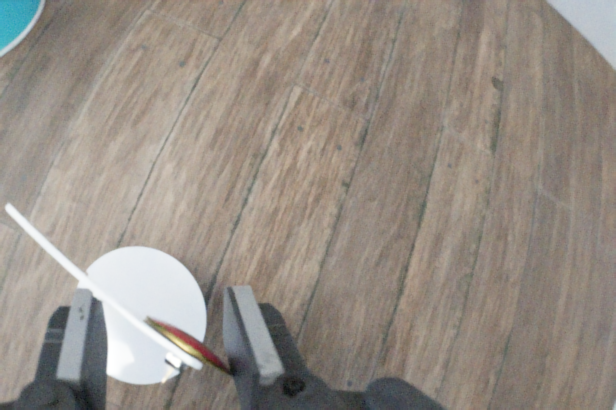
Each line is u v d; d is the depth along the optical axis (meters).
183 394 0.204
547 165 0.338
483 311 0.281
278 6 0.274
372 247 0.260
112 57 0.227
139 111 0.227
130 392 0.194
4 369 0.170
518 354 0.286
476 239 0.290
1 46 0.196
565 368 0.303
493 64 0.339
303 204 0.250
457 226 0.286
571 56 0.401
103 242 0.206
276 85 0.260
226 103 0.247
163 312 0.165
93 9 0.228
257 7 0.268
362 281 0.253
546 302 0.306
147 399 0.196
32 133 0.202
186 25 0.248
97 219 0.208
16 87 0.202
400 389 0.078
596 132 0.387
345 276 0.250
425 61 0.309
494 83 0.332
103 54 0.226
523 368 0.285
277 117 0.256
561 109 0.366
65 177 0.205
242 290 0.111
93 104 0.218
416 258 0.269
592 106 0.395
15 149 0.197
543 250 0.315
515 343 0.286
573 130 0.367
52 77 0.212
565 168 0.348
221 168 0.238
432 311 0.266
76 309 0.089
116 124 0.221
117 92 0.225
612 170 0.386
